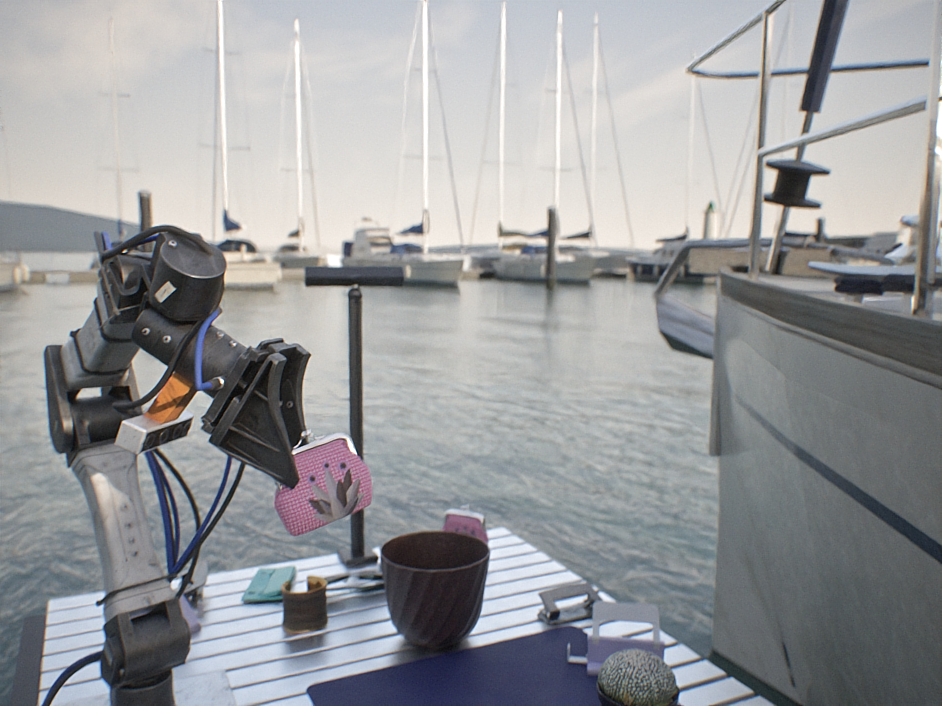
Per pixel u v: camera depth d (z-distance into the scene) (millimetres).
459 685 1023
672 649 1124
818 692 2124
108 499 892
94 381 913
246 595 1276
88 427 913
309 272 1356
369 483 776
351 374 1398
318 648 1119
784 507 1842
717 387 2663
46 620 1200
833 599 1602
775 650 2547
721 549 2747
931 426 980
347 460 766
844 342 1219
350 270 1375
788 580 2012
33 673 1052
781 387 1591
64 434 896
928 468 1012
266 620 1203
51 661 1077
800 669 2292
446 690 1011
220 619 1205
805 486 1595
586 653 1108
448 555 1213
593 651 1066
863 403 1182
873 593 1348
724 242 2741
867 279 1369
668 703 852
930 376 970
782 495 1832
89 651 1105
